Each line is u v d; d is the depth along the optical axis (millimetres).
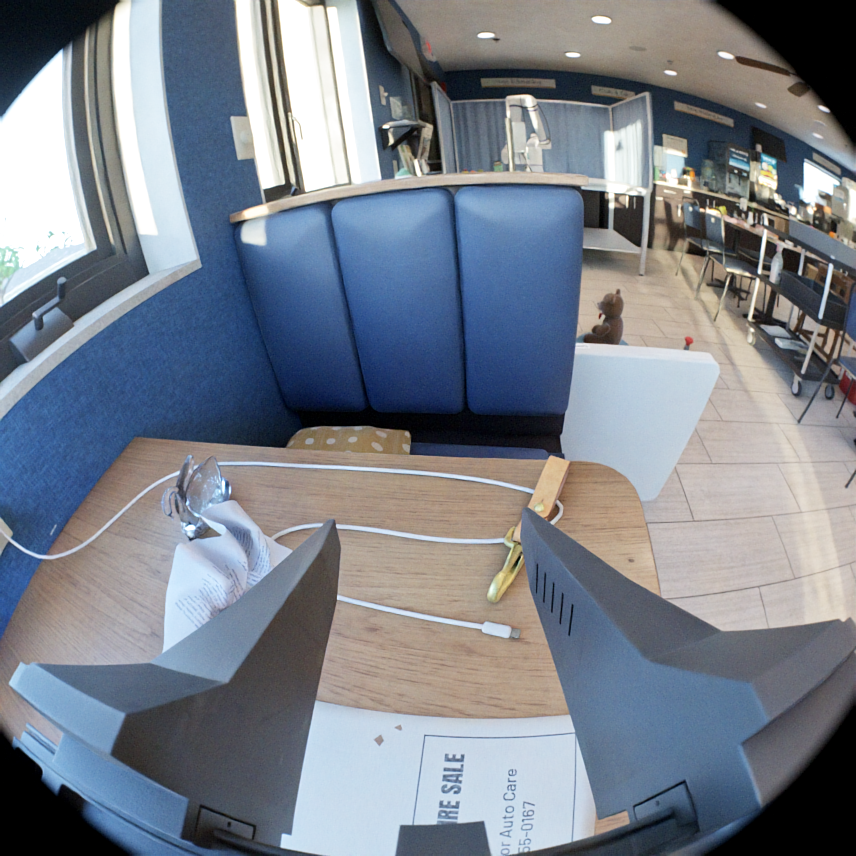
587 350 822
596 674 55
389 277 672
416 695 210
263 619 59
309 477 386
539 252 592
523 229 573
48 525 322
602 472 345
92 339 398
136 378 493
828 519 864
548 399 778
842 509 863
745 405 1484
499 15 1705
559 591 72
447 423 944
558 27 1808
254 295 750
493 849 115
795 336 1737
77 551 313
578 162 3520
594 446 1021
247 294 769
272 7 671
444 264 649
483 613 254
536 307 657
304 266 683
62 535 333
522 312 668
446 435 954
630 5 1066
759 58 913
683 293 2725
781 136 2501
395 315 720
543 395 772
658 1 860
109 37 245
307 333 779
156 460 436
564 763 156
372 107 1372
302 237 647
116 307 435
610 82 3130
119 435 463
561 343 697
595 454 1044
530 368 738
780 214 2949
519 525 297
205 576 253
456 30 2087
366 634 249
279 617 61
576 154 3453
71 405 371
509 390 780
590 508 314
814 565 760
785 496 1024
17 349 329
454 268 659
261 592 66
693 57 1579
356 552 308
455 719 193
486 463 375
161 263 608
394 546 310
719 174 3204
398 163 1855
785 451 1197
